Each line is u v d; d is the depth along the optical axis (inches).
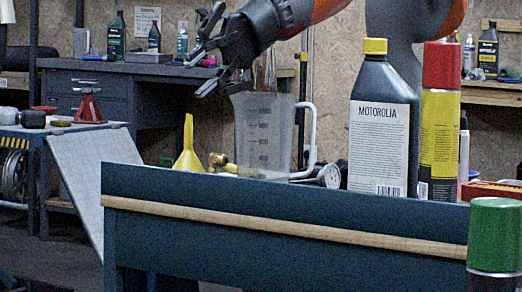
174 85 275.98
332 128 259.84
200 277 79.53
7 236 279.80
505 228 46.27
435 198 71.26
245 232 77.47
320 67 260.61
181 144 278.31
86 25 294.64
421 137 71.93
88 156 192.16
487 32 231.65
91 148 193.93
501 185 76.96
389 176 72.72
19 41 306.96
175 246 80.48
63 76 270.21
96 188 189.46
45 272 243.79
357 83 73.70
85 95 203.16
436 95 70.85
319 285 74.78
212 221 78.46
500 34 238.34
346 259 73.68
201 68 249.07
